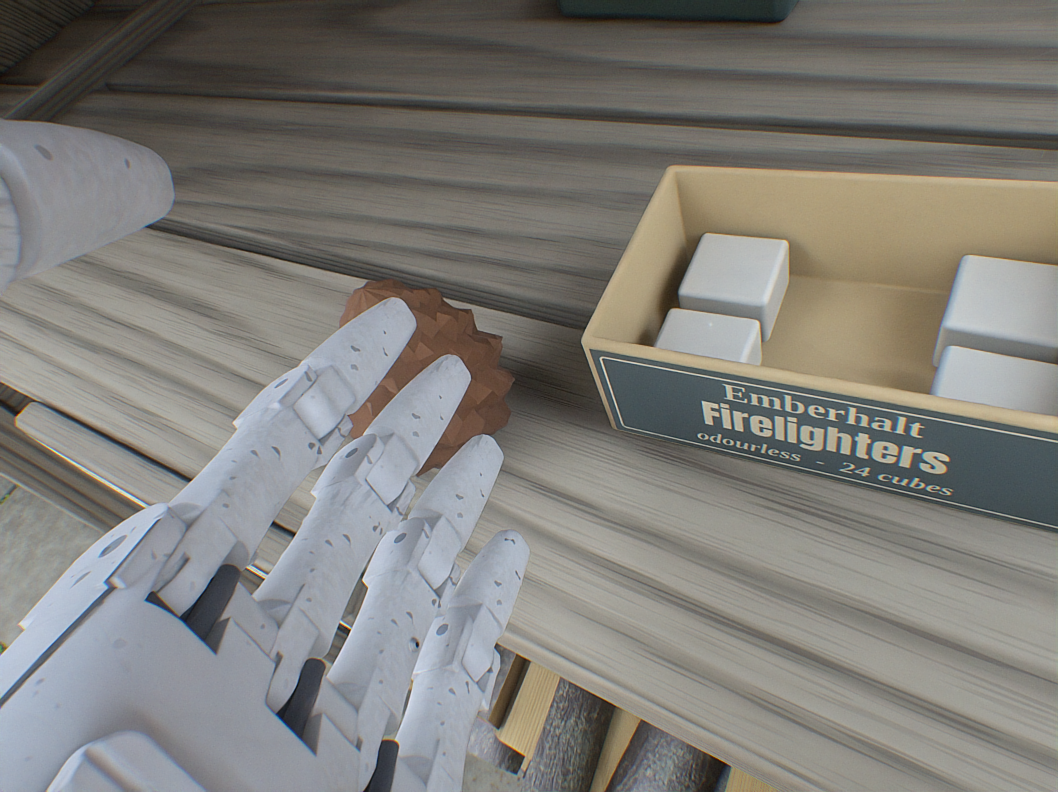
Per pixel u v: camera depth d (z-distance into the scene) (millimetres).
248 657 90
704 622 184
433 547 144
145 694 72
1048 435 145
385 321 150
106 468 292
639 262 214
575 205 299
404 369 195
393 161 363
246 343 310
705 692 174
